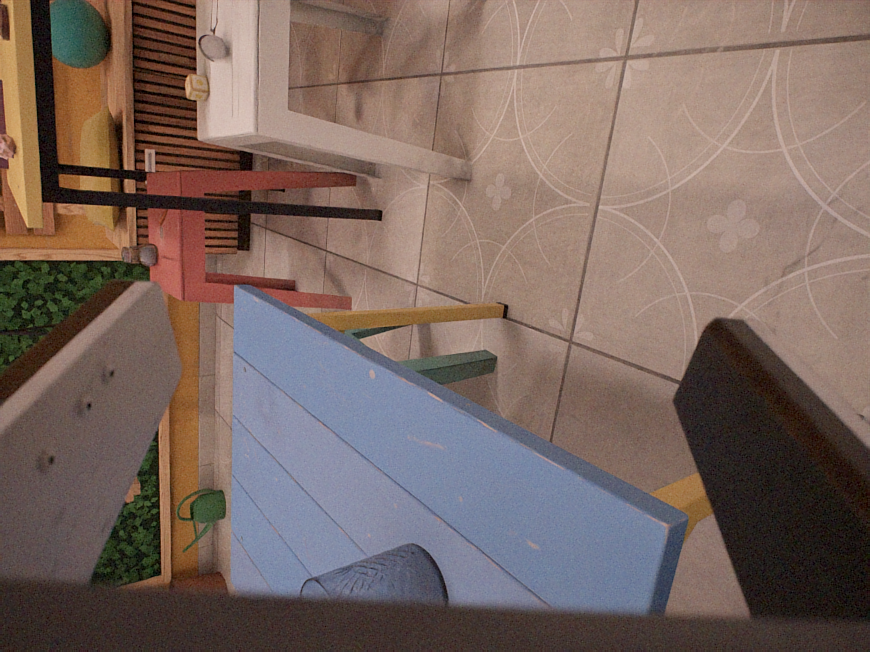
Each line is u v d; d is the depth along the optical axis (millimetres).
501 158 1103
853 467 63
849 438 67
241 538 908
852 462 63
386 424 541
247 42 908
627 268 907
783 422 73
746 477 80
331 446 635
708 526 835
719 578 828
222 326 2506
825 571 64
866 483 61
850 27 651
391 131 1384
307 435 683
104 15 1901
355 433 590
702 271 812
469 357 1137
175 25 1780
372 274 1505
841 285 680
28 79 915
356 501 600
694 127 804
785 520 71
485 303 1172
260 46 901
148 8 1724
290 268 1905
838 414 71
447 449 470
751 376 81
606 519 350
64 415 70
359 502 595
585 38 933
